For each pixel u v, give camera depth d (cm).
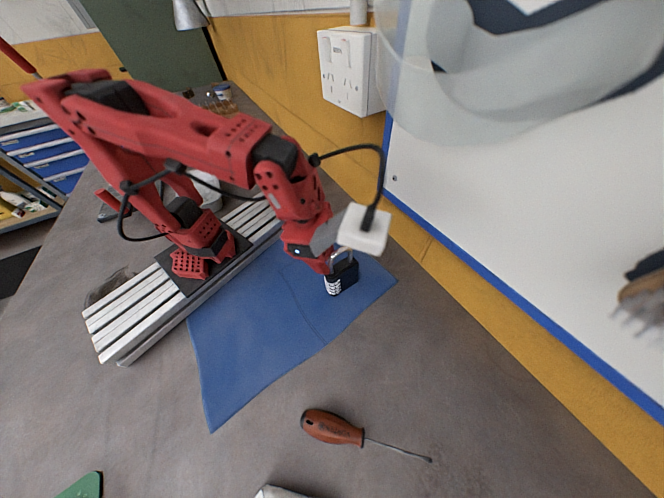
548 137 13.7
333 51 25.5
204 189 57.6
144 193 19.5
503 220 18.6
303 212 17.6
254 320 32.4
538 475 20.0
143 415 26.0
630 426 18.1
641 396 15.0
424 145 22.7
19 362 31.7
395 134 25.8
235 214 43.3
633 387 15.2
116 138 14.1
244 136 14.4
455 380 25.3
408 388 25.3
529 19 12.2
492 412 23.2
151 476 22.5
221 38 111.7
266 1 45.3
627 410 17.8
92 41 164.1
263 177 14.4
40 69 161.7
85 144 15.9
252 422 24.6
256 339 30.5
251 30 62.5
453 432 22.5
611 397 18.5
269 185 14.9
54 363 31.1
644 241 12.0
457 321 29.7
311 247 18.5
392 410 24.1
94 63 171.6
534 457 20.8
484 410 23.4
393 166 28.8
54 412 27.1
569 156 13.2
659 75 9.5
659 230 11.3
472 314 29.9
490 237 20.4
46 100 13.4
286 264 38.7
